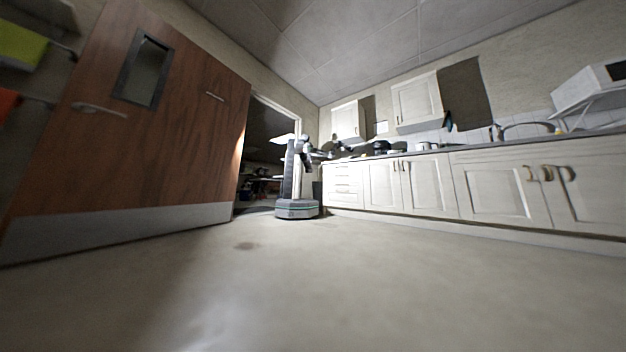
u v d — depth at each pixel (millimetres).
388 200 1372
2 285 462
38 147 623
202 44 1371
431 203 1175
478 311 391
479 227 1035
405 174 1325
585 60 1178
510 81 1410
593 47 1167
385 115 2102
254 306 396
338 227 1206
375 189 1463
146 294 434
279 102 2093
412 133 1838
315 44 1663
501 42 1501
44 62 760
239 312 376
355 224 1316
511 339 319
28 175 601
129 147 840
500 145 989
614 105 1015
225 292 447
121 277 511
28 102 717
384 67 1964
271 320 355
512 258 701
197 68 1184
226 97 1380
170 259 641
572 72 1205
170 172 986
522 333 332
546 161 881
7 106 622
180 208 1016
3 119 611
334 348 295
